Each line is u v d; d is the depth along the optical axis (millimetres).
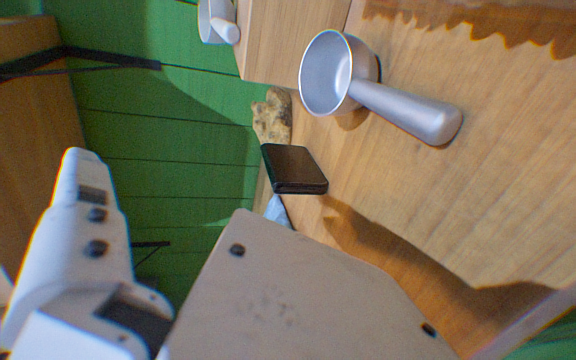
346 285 85
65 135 453
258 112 426
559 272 96
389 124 192
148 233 707
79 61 452
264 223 105
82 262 51
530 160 106
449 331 137
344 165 252
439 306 144
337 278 87
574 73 95
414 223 164
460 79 138
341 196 255
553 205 99
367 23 226
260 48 257
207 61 500
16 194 344
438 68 152
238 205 726
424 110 134
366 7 229
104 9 420
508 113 115
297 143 391
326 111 229
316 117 325
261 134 440
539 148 104
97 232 61
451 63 144
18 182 347
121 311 51
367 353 57
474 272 126
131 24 440
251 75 270
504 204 115
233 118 578
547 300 102
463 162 134
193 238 758
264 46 257
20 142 347
